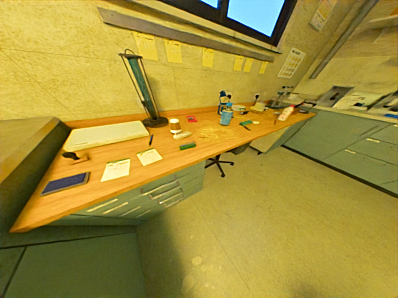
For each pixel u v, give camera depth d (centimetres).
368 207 96.4
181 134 56.0
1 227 21.6
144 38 47.9
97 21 39.1
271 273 60.0
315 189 109.5
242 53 77.3
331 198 101.9
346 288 57.1
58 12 34.4
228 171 123.4
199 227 76.1
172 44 54.3
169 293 52.5
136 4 40.4
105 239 42.6
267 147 135.2
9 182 26.1
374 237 77.3
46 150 39.3
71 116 53.8
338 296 54.8
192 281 56.0
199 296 52.3
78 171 34.0
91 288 30.1
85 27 38.7
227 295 53.0
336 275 60.8
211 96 91.9
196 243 68.8
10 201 24.6
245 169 127.7
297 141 149.0
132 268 47.6
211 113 96.3
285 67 117.1
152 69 57.5
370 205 98.2
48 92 44.7
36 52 37.2
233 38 67.9
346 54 119.9
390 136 90.2
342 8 99.5
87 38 40.5
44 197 26.7
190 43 58.1
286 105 140.0
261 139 136.9
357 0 102.4
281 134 113.8
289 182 115.1
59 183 29.2
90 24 38.8
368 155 104.3
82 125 57.4
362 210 93.7
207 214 83.6
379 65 108.1
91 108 55.7
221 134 62.1
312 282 58.1
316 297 54.1
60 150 42.0
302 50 112.2
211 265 61.2
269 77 115.3
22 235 23.6
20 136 34.8
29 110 45.4
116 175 33.5
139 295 43.5
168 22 48.5
